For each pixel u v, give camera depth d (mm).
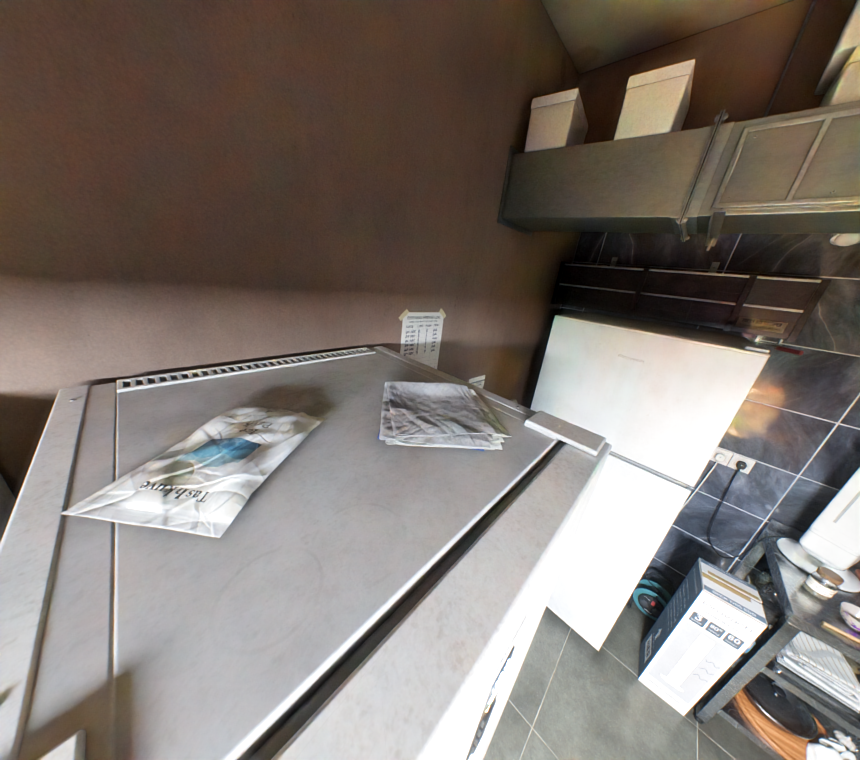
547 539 265
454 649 179
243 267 563
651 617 1731
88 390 421
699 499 1634
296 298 656
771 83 873
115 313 458
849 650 967
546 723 1290
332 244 676
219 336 571
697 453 1070
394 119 687
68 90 365
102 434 334
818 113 631
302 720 151
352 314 778
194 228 493
